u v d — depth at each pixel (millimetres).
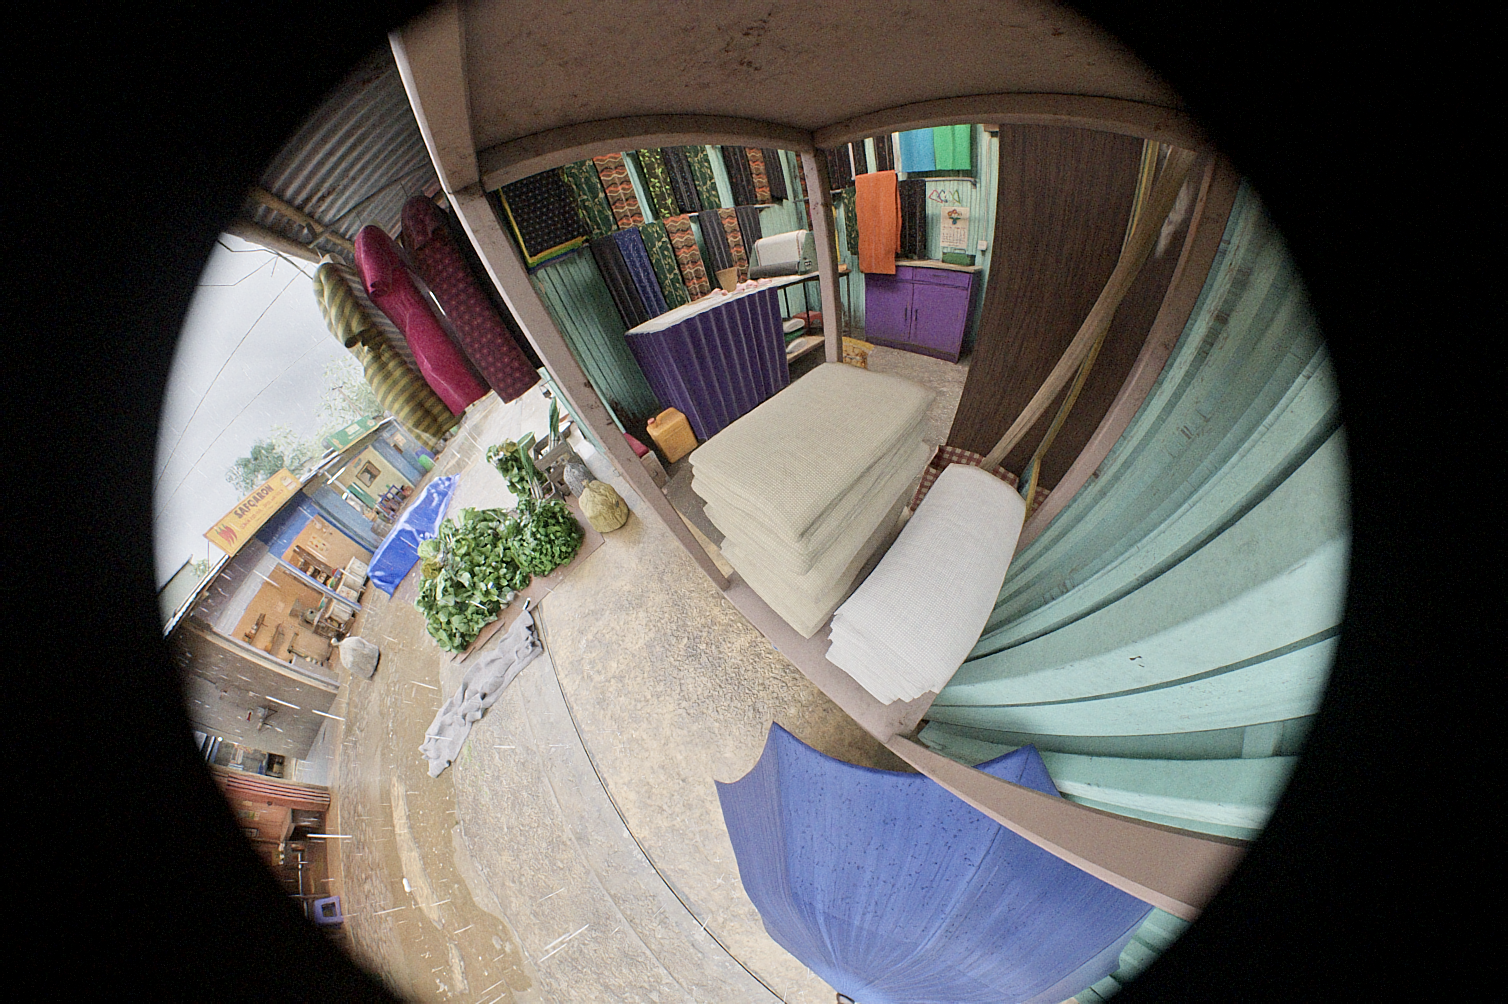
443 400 684
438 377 585
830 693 382
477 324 625
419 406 580
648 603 1125
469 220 71
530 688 960
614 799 625
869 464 230
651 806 607
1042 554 372
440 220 301
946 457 955
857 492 243
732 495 267
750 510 252
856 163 1217
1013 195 255
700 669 902
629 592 1183
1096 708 105
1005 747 259
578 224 628
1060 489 247
